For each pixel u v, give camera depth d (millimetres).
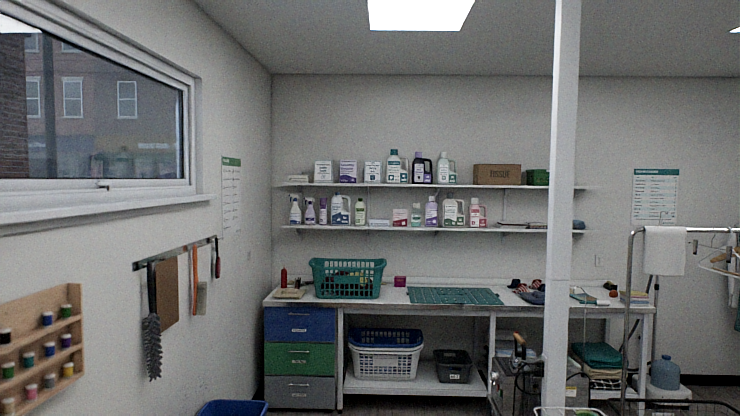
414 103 4407
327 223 4501
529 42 3321
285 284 4201
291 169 4474
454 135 4419
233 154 3343
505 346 4198
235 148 3386
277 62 3988
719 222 4418
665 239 2398
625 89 4356
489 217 4463
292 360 3847
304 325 3826
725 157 4377
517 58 3760
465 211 4464
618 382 3900
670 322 4491
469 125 4410
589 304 3826
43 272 1484
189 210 2597
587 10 2685
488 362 3860
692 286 4464
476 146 4421
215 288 3019
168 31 2315
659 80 4344
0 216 1249
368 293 3884
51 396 1528
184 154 2694
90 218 1698
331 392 3858
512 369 2480
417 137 4428
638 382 3849
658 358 4517
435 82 4390
